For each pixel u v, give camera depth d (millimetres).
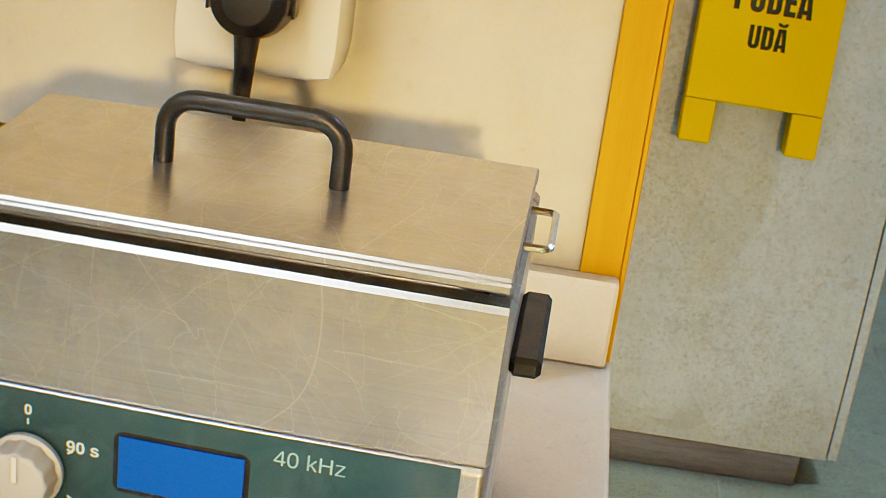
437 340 515
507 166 623
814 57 2280
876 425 2898
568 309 800
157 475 547
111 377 536
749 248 2474
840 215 2438
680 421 2597
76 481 553
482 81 778
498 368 516
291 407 531
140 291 522
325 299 515
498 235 546
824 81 2290
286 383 528
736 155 2422
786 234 2459
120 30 789
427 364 518
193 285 519
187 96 563
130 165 566
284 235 520
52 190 532
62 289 526
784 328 2517
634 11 754
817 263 2471
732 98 2314
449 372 518
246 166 582
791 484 2620
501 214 567
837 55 2347
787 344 2526
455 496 535
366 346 519
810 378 2544
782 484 2622
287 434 537
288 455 537
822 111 2306
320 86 788
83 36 792
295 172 582
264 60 738
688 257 2491
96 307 527
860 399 3005
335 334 519
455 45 773
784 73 2293
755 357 2541
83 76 800
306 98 791
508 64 774
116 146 585
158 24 785
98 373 536
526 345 562
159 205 531
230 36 735
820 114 2308
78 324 530
